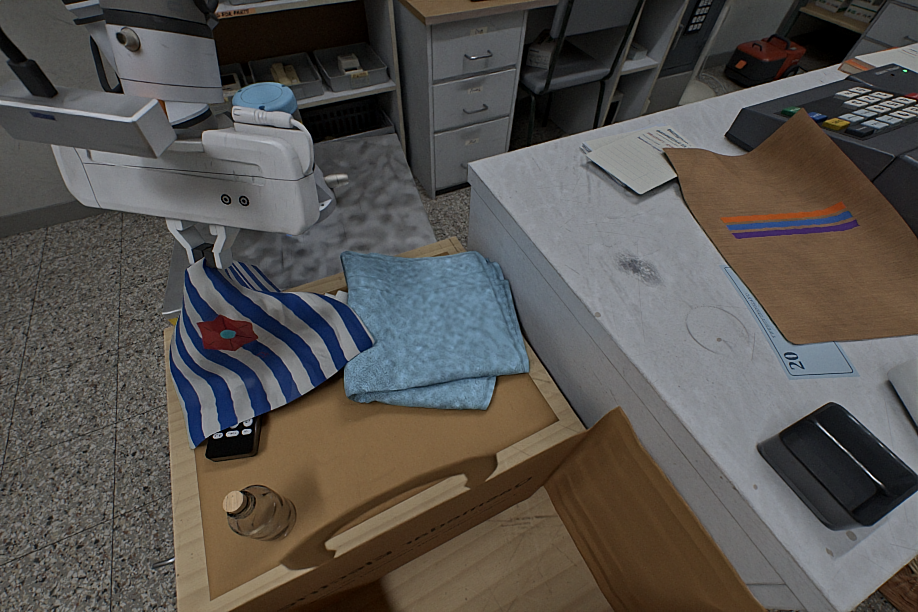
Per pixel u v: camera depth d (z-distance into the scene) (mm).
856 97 546
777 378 354
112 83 1507
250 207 314
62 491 1129
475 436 439
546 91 1653
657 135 563
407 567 366
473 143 1770
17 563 1026
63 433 1226
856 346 376
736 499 303
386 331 464
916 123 482
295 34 1631
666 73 2144
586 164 543
